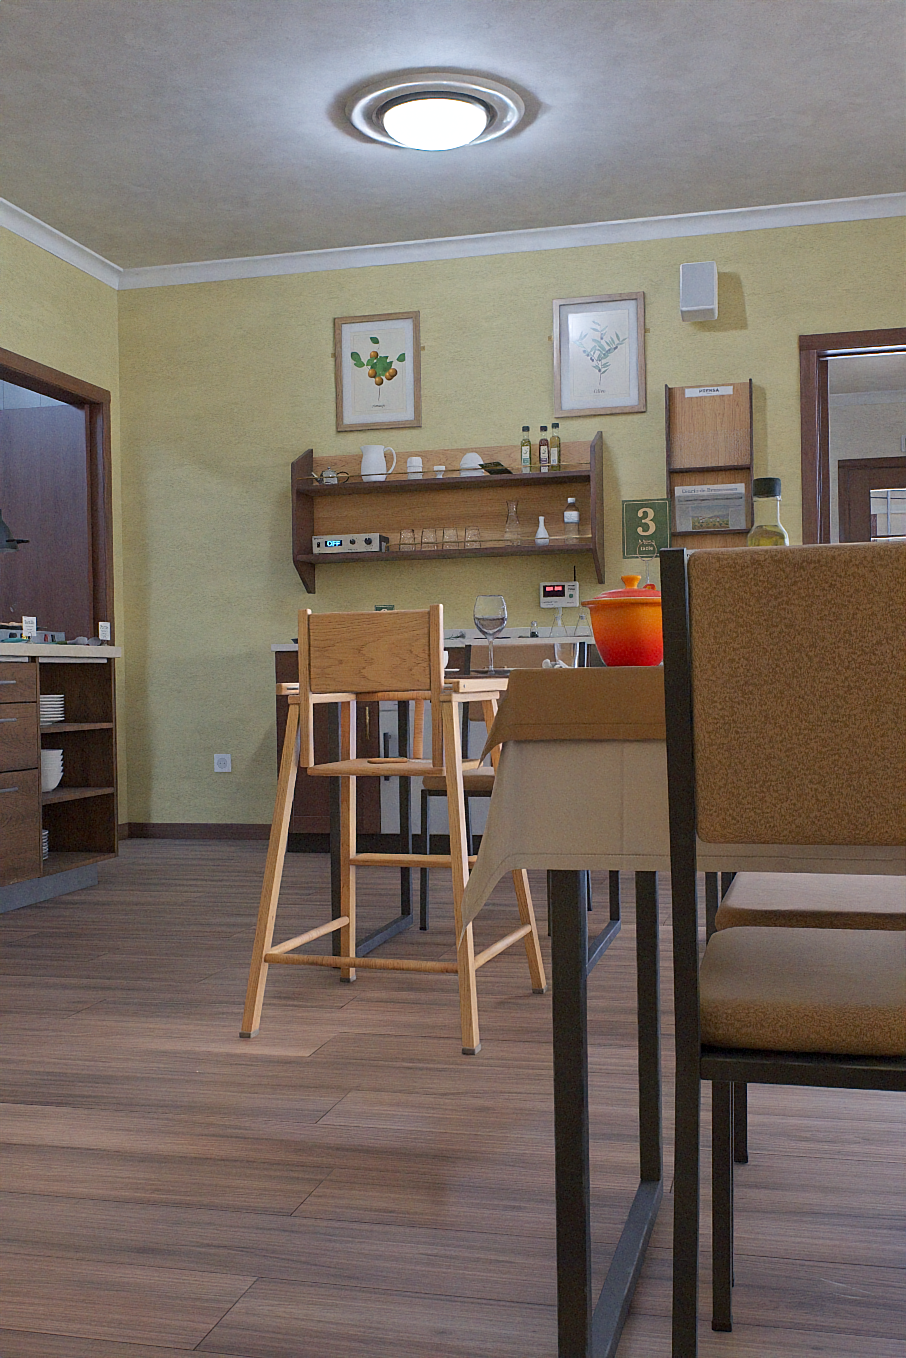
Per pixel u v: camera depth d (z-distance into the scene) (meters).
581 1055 1.339
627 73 4.508
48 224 5.891
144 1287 1.711
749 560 1.118
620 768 1.296
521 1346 1.544
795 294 5.851
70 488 6.449
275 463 6.442
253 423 6.466
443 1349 1.540
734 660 1.135
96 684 5.136
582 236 6.055
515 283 6.149
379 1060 2.710
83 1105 2.453
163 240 6.132
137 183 5.425
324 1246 1.826
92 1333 1.592
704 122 4.920
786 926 1.657
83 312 6.315
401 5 4.026
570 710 1.305
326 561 6.259
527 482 6.035
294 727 2.973
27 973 3.580
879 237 5.764
